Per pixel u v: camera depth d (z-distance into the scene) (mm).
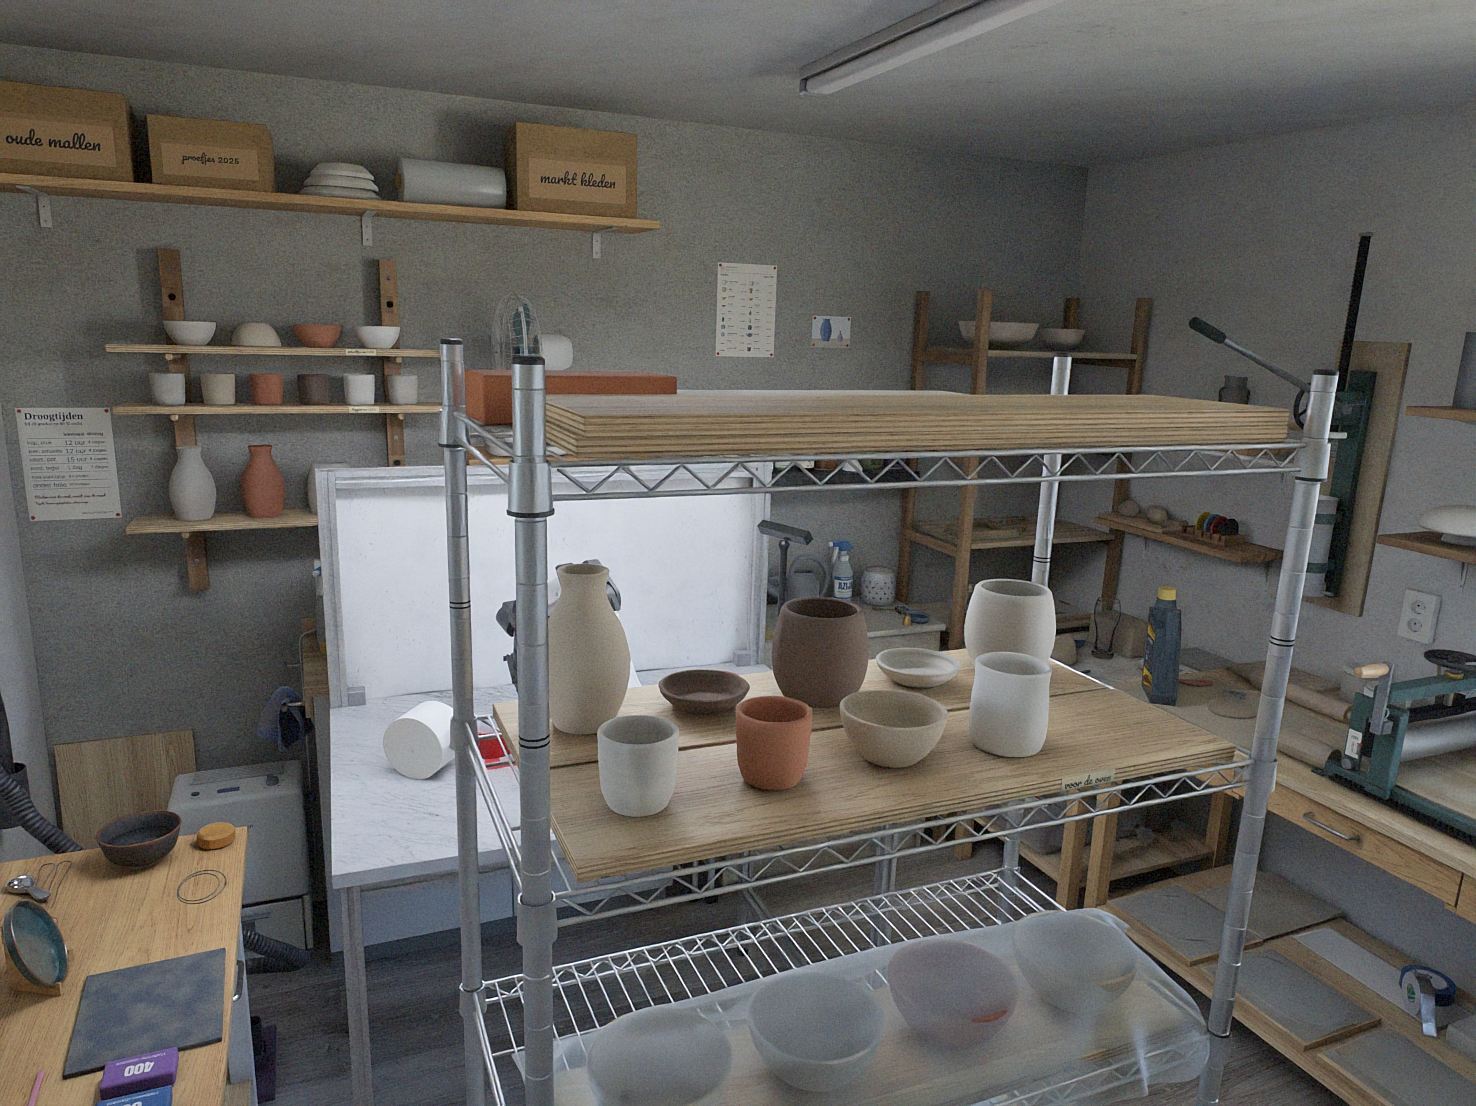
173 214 2646
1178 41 2085
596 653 1135
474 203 2770
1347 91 2458
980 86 2533
